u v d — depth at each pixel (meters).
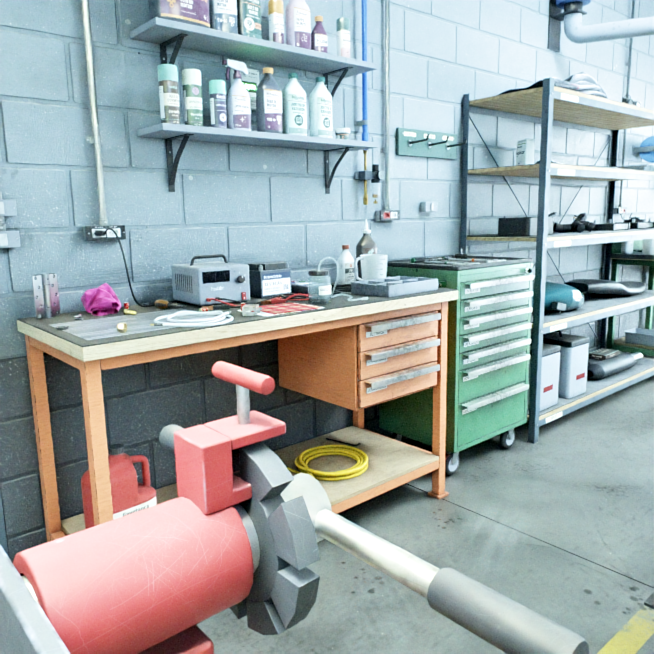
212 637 1.758
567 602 1.884
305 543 0.431
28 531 2.035
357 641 1.730
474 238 3.301
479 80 3.324
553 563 2.095
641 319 5.165
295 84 2.364
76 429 2.096
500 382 2.904
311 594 0.441
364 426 3.053
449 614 0.390
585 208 4.284
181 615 0.406
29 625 0.307
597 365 3.823
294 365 2.469
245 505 0.469
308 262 2.687
